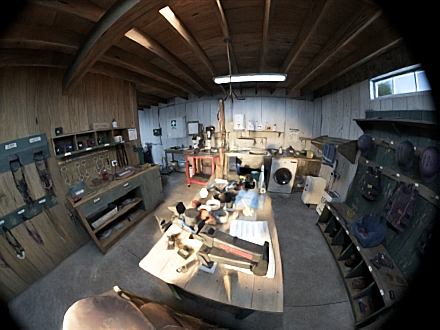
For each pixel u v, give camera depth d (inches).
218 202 41.17
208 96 121.02
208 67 55.86
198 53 42.45
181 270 18.35
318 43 24.29
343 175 48.97
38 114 24.16
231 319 22.70
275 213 74.65
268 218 32.06
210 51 47.85
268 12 16.19
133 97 76.13
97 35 14.67
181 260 21.66
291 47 33.75
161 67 60.90
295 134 99.17
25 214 19.62
